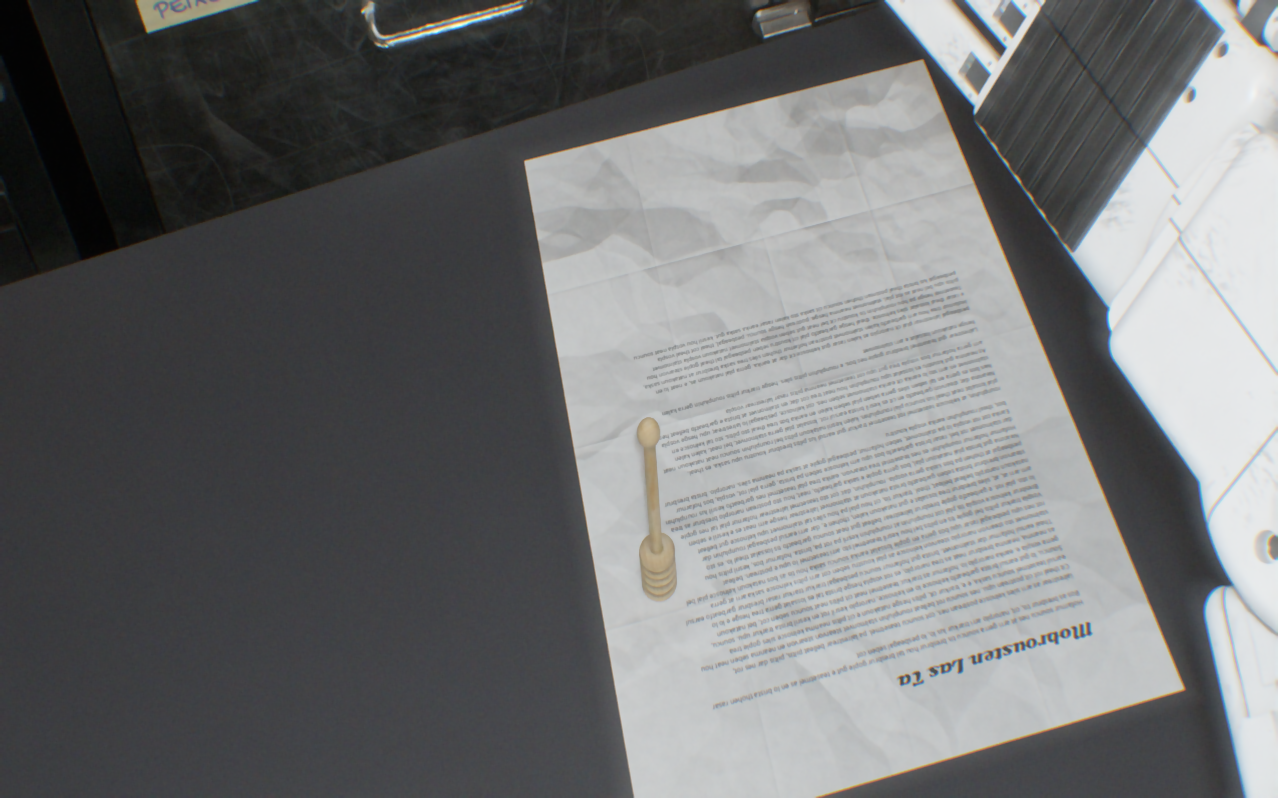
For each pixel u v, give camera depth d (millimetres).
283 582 835
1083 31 481
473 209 986
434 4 1175
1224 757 731
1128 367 421
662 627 798
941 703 760
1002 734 748
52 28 1107
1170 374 411
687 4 1233
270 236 988
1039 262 919
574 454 868
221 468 884
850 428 861
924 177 967
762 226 955
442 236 975
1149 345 416
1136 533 806
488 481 862
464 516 850
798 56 1043
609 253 953
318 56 1178
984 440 848
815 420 866
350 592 828
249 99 1186
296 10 1148
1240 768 410
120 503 876
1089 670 763
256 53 1162
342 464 878
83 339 951
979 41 523
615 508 844
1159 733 741
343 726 782
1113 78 472
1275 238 391
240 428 900
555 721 773
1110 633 774
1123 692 755
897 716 758
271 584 835
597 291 936
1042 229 933
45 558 859
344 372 917
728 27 1257
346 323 940
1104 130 473
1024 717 752
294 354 929
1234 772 727
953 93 1009
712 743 758
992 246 929
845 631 788
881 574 805
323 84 1194
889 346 892
